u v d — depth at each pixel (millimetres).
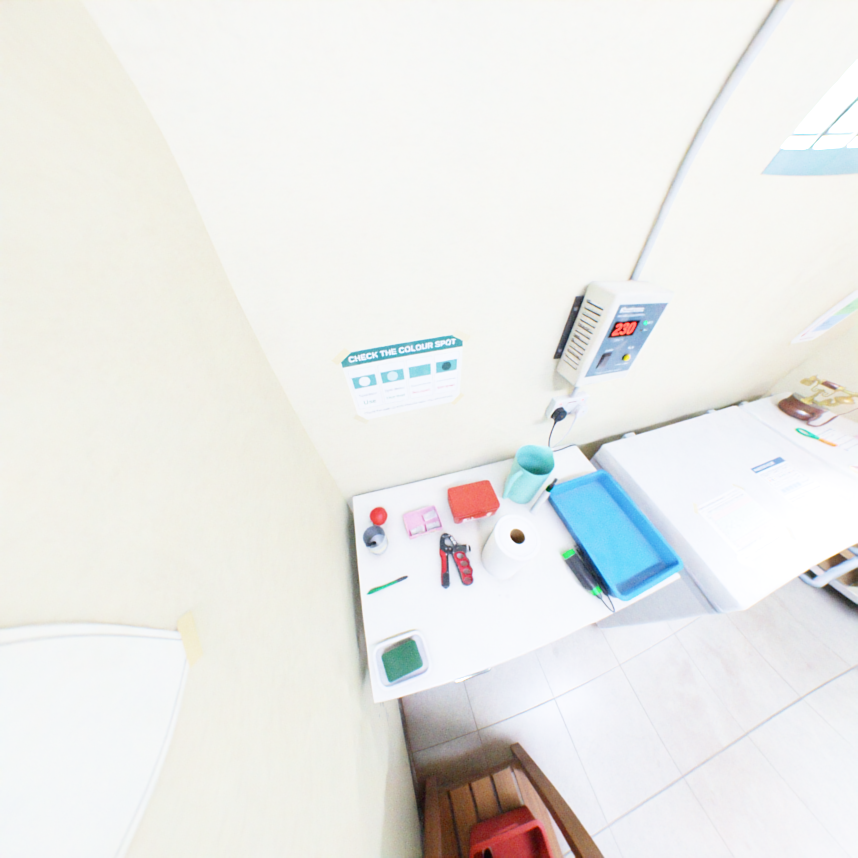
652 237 475
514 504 875
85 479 132
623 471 900
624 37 266
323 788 284
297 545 451
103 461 146
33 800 95
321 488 682
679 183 397
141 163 200
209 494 255
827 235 595
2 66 133
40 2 161
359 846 326
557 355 681
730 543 673
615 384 872
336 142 285
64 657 105
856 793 792
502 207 396
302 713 301
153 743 130
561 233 450
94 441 142
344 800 322
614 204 425
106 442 150
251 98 232
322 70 232
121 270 174
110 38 194
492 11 230
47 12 162
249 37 206
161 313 220
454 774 836
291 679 306
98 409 148
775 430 1046
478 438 886
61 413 124
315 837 244
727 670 996
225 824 160
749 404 1179
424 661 573
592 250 488
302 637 374
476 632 617
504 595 677
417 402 682
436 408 721
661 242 503
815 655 1015
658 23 266
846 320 1017
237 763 181
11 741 92
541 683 1044
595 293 523
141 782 122
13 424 105
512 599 669
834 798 782
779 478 825
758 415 1116
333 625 519
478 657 578
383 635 616
